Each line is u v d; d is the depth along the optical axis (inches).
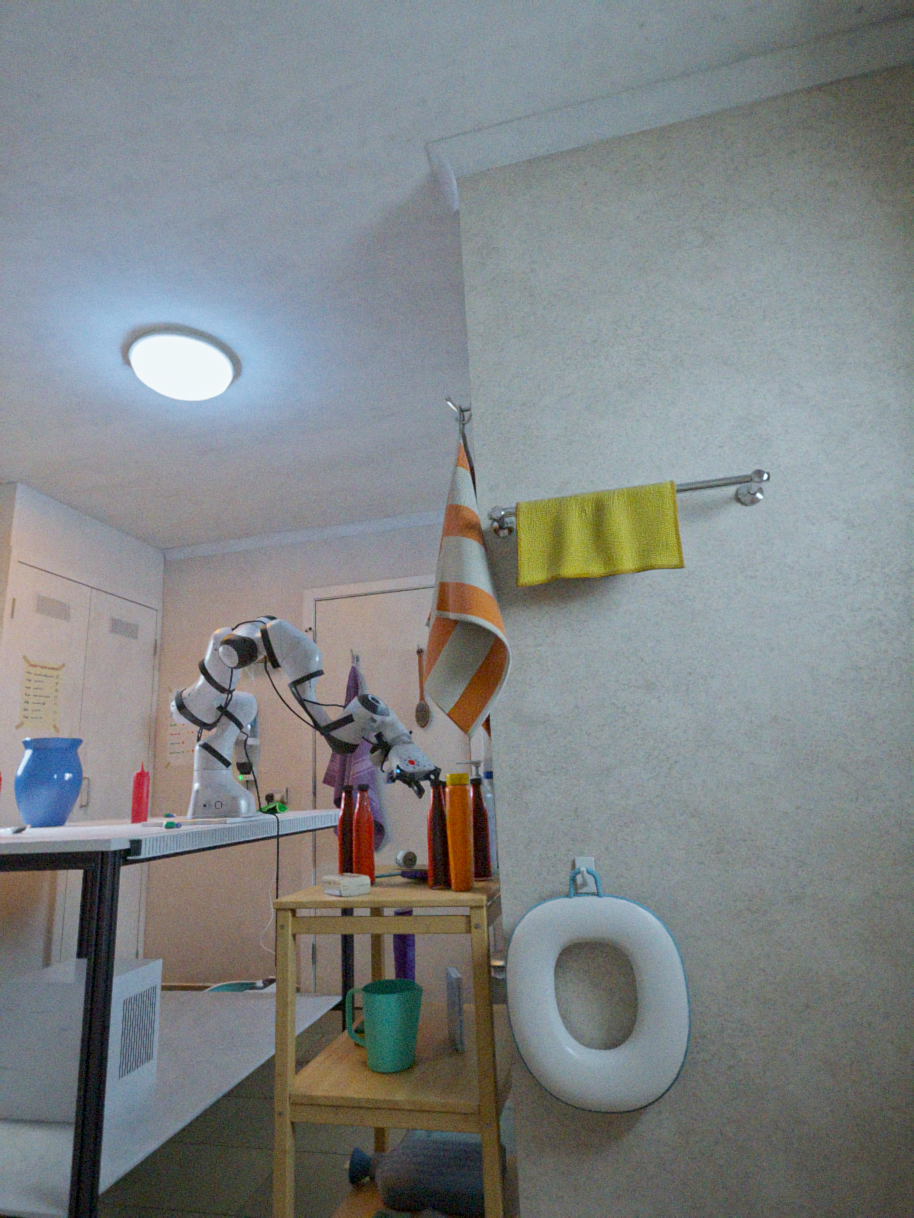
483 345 56.67
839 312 50.20
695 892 43.82
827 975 41.14
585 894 44.00
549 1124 42.81
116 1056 69.29
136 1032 72.35
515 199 59.22
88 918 114.38
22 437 104.97
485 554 50.55
